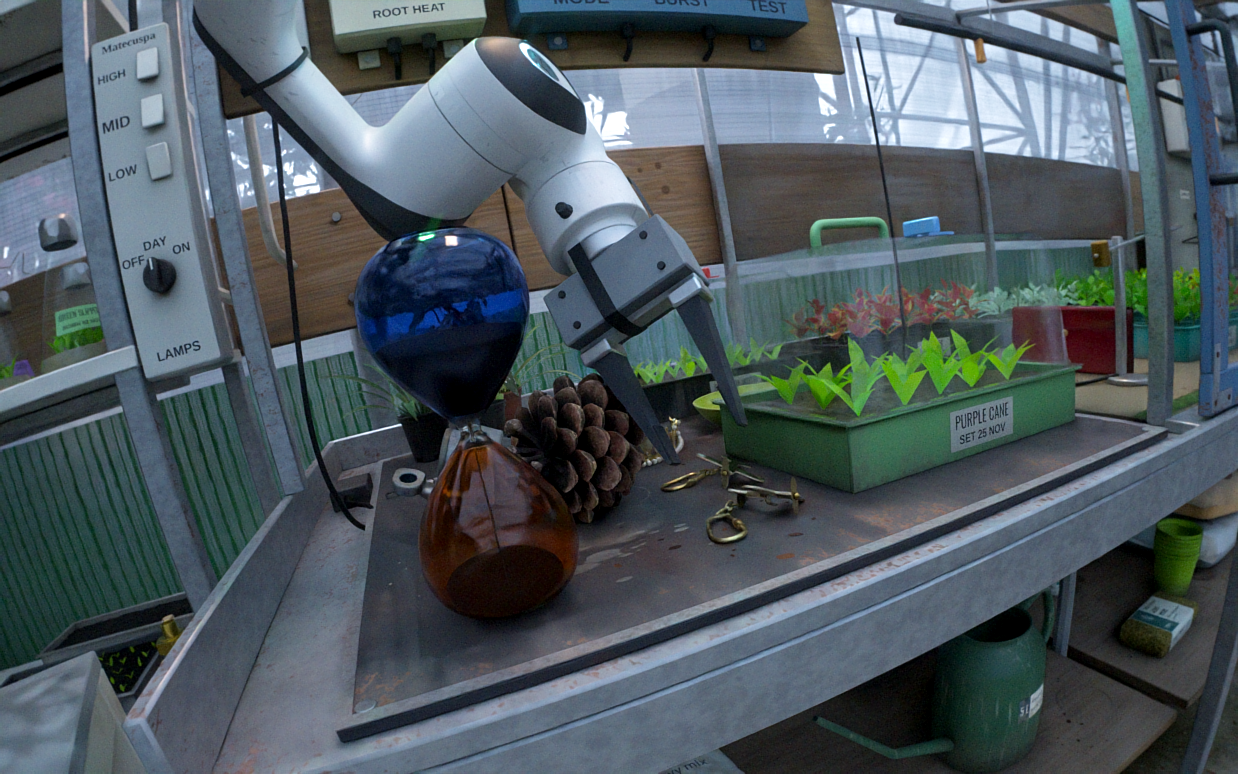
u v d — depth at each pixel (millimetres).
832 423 445
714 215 1153
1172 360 468
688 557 395
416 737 242
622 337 476
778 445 534
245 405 900
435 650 330
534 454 474
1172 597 1064
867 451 447
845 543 372
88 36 400
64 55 393
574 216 433
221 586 352
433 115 374
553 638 323
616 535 457
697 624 320
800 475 514
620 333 467
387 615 386
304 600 458
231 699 305
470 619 361
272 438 582
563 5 537
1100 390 657
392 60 539
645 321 466
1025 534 345
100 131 430
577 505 476
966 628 343
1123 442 450
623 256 435
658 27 607
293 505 592
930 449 471
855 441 441
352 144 384
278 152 502
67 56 394
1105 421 519
